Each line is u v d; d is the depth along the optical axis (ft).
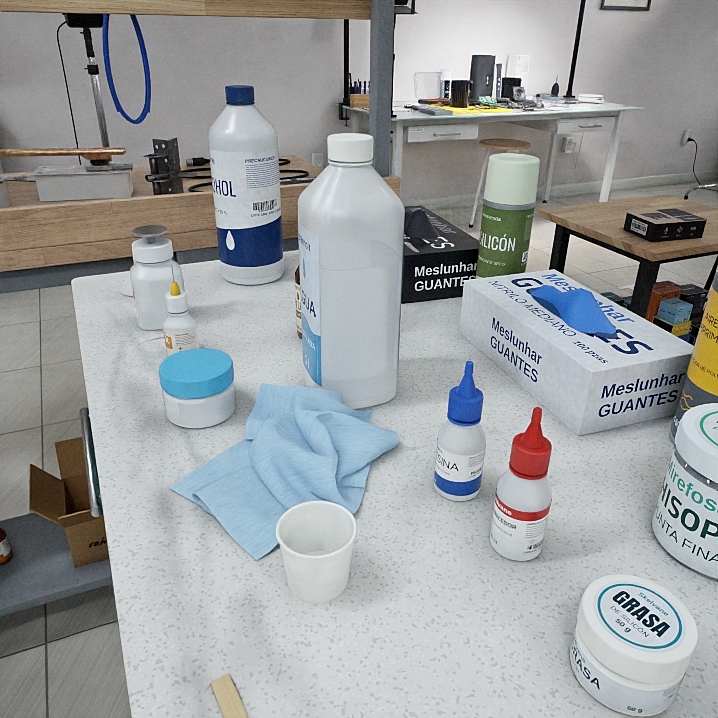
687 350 1.765
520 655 1.131
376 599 1.236
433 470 1.598
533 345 1.880
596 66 15.292
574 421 1.747
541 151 15.691
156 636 1.153
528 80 14.678
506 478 1.288
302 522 1.287
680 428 1.293
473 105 12.694
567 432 1.758
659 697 1.004
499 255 2.350
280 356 2.132
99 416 1.791
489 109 12.276
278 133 12.801
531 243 12.918
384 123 3.634
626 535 1.404
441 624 1.187
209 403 1.714
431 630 1.174
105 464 1.598
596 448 1.693
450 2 13.120
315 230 1.596
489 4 13.491
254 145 2.443
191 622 1.181
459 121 11.794
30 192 4.094
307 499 1.472
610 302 2.067
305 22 12.110
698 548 1.278
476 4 13.371
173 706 1.036
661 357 1.725
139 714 1.023
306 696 1.055
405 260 2.465
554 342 1.796
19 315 9.374
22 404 7.214
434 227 2.805
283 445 1.492
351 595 1.243
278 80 12.360
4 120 10.776
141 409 1.827
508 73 14.194
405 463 1.622
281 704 1.042
